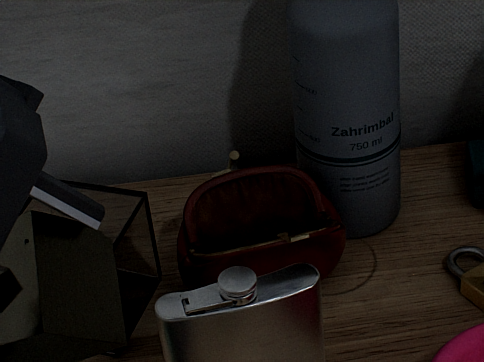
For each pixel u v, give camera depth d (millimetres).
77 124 874
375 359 721
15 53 831
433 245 799
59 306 394
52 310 391
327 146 763
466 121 905
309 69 732
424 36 853
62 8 812
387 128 762
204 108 876
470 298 750
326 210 770
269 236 775
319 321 666
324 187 787
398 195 813
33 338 390
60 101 860
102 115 871
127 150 894
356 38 708
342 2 703
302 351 672
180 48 841
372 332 739
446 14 843
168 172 910
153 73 852
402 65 867
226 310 635
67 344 404
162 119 879
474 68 874
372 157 767
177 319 634
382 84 737
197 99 870
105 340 409
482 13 844
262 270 753
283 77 865
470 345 666
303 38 720
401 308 754
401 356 720
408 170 867
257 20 832
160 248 822
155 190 875
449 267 768
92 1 811
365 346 730
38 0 806
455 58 867
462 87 885
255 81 865
